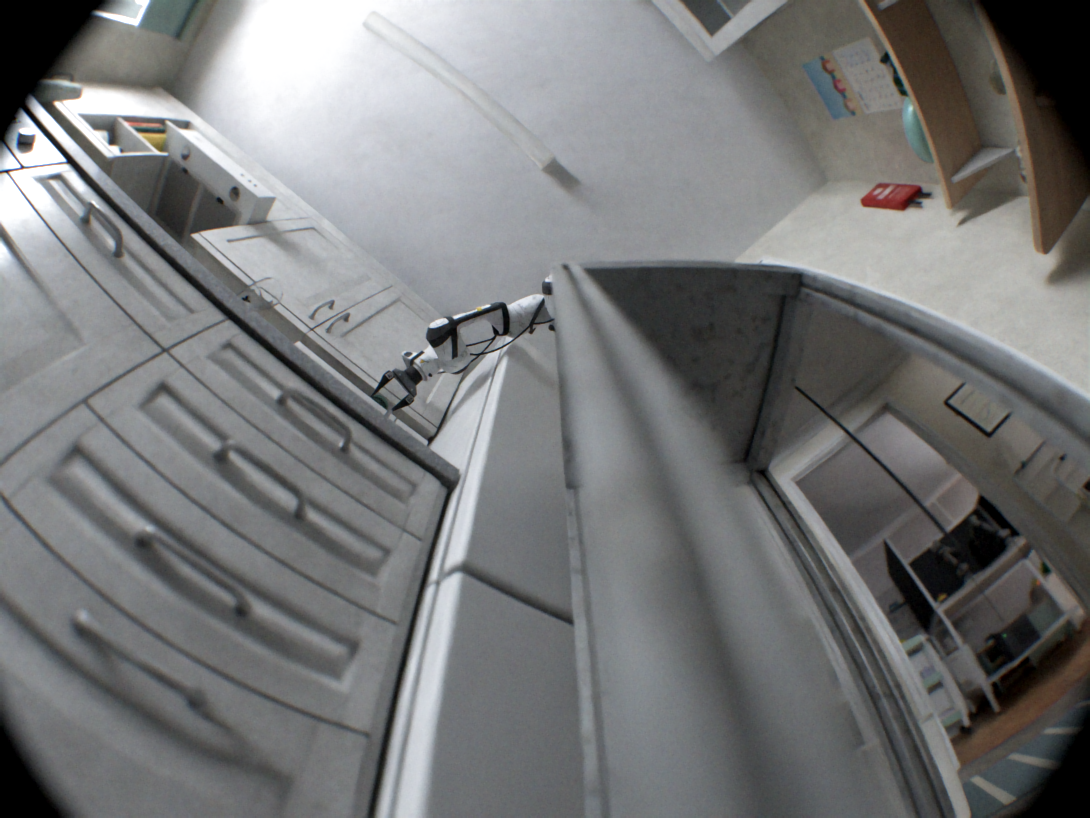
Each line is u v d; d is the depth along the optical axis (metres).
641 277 0.436
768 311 0.488
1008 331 0.406
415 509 0.541
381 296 1.402
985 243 0.498
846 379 2.012
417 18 0.952
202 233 0.743
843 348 1.884
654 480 0.093
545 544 0.612
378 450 0.556
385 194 1.461
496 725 0.317
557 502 0.739
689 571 0.068
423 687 0.318
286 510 0.372
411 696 0.330
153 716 0.140
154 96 0.727
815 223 1.244
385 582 0.420
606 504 0.078
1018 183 0.366
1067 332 0.262
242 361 0.434
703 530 0.071
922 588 1.649
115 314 0.268
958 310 0.546
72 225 0.219
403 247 1.623
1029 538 0.740
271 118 1.140
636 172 1.421
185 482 0.281
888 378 1.871
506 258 1.676
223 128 1.105
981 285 0.495
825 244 1.123
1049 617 0.973
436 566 0.491
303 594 0.327
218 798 0.135
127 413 0.249
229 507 0.312
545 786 0.293
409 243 1.613
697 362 0.544
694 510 0.076
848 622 0.345
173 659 0.182
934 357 0.222
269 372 0.461
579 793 0.310
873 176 1.004
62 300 0.198
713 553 0.065
